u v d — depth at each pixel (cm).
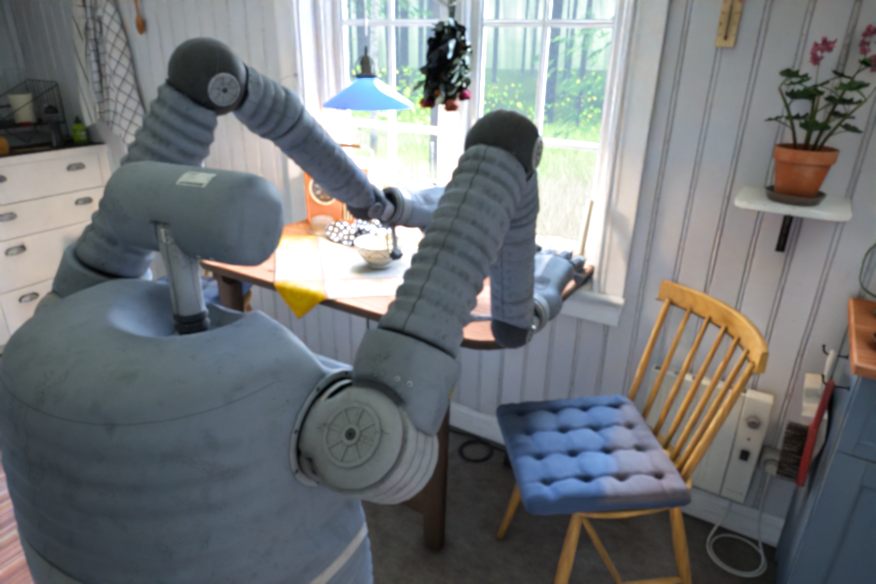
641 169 165.3
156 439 59.3
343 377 72.5
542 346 204.0
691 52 151.0
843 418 126.3
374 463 62.4
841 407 131.8
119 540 62.2
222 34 232.8
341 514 78.7
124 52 260.1
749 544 183.3
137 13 249.9
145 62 262.3
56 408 60.7
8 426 65.3
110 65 261.0
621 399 163.5
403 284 72.5
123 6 257.5
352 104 172.0
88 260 87.2
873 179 140.2
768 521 181.2
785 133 146.3
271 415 64.1
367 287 171.2
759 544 178.8
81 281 87.0
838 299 152.4
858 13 131.8
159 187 70.8
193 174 71.0
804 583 141.1
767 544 183.4
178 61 81.9
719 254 163.8
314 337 265.3
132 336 68.7
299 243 206.4
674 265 171.3
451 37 184.3
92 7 262.0
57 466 61.0
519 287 102.9
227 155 254.8
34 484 63.9
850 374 131.3
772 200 139.3
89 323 71.6
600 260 180.9
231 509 63.6
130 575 63.8
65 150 282.8
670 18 150.9
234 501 63.6
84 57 273.3
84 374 62.0
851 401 123.7
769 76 144.1
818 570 138.2
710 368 175.9
